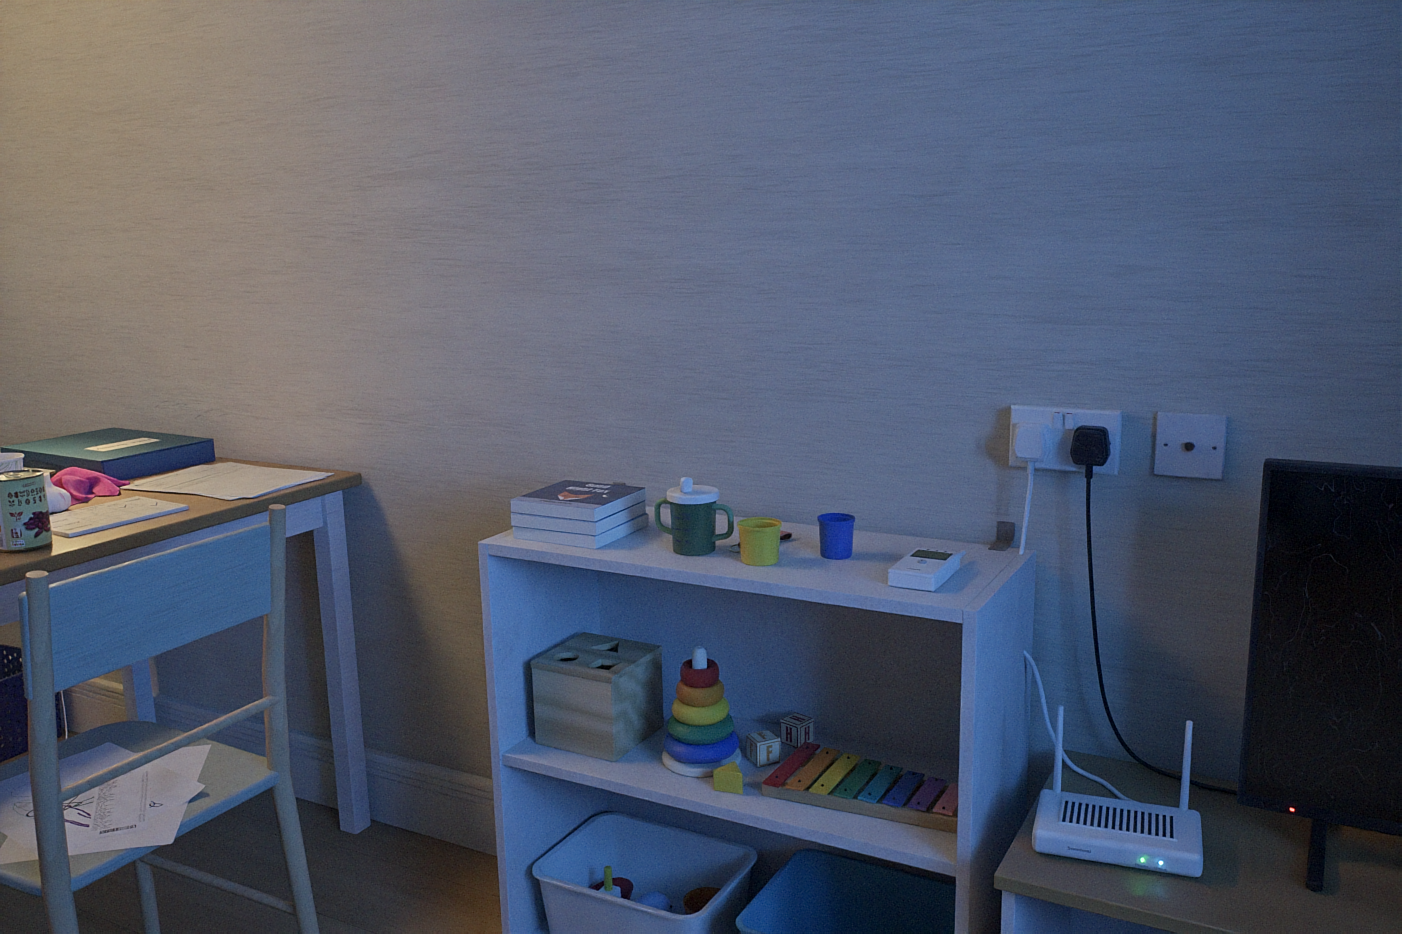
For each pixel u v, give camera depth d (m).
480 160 2.049
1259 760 1.422
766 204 1.810
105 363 2.644
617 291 1.967
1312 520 1.344
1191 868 1.370
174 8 2.330
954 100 1.645
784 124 1.771
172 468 2.377
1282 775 1.412
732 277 1.861
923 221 1.699
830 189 1.756
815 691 1.896
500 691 1.844
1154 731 1.681
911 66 1.665
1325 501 1.333
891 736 1.846
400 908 2.158
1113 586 1.669
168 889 2.237
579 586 2.013
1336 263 1.462
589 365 2.022
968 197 1.662
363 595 2.393
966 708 1.463
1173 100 1.514
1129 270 1.579
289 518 2.216
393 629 2.370
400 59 2.090
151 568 1.454
